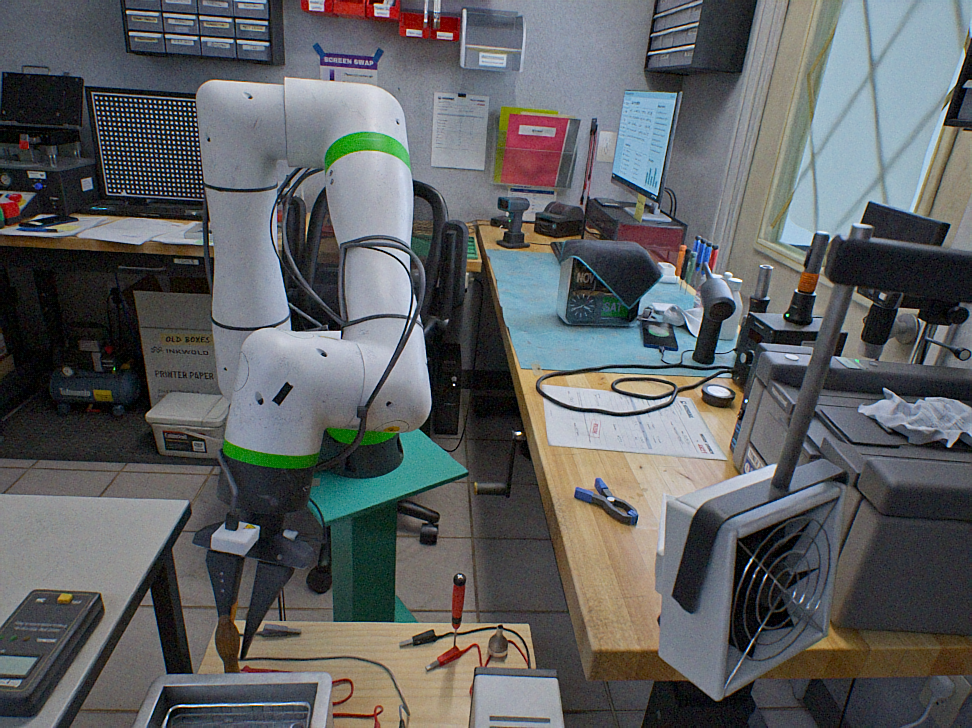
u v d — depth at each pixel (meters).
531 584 1.793
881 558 0.605
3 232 1.866
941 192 1.193
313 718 0.584
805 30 1.670
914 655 0.640
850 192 1.461
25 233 1.885
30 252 1.936
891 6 1.346
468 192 2.565
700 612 0.415
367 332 0.745
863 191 1.416
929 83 1.231
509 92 2.419
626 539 0.763
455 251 1.715
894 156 1.324
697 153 2.276
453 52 2.348
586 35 2.354
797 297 1.131
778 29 1.780
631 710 1.442
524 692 0.628
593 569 0.709
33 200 2.082
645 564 0.724
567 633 1.638
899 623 0.639
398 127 0.895
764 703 1.483
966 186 1.135
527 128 2.335
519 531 2.008
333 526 1.255
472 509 2.094
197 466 2.192
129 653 1.470
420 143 2.474
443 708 0.768
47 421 2.368
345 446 1.108
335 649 0.835
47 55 2.259
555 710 0.612
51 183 2.089
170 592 0.776
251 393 0.642
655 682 1.060
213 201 0.896
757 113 1.877
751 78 1.873
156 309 2.260
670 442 0.992
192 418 2.157
